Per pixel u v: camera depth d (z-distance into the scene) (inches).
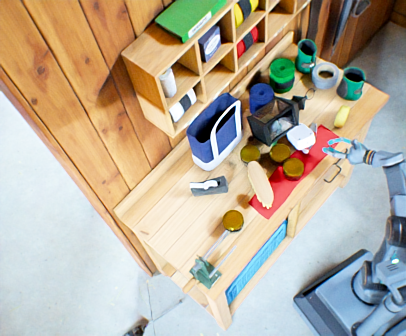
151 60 57.49
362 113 85.54
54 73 52.56
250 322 104.89
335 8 103.94
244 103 89.18
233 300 101.09
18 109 55.30
